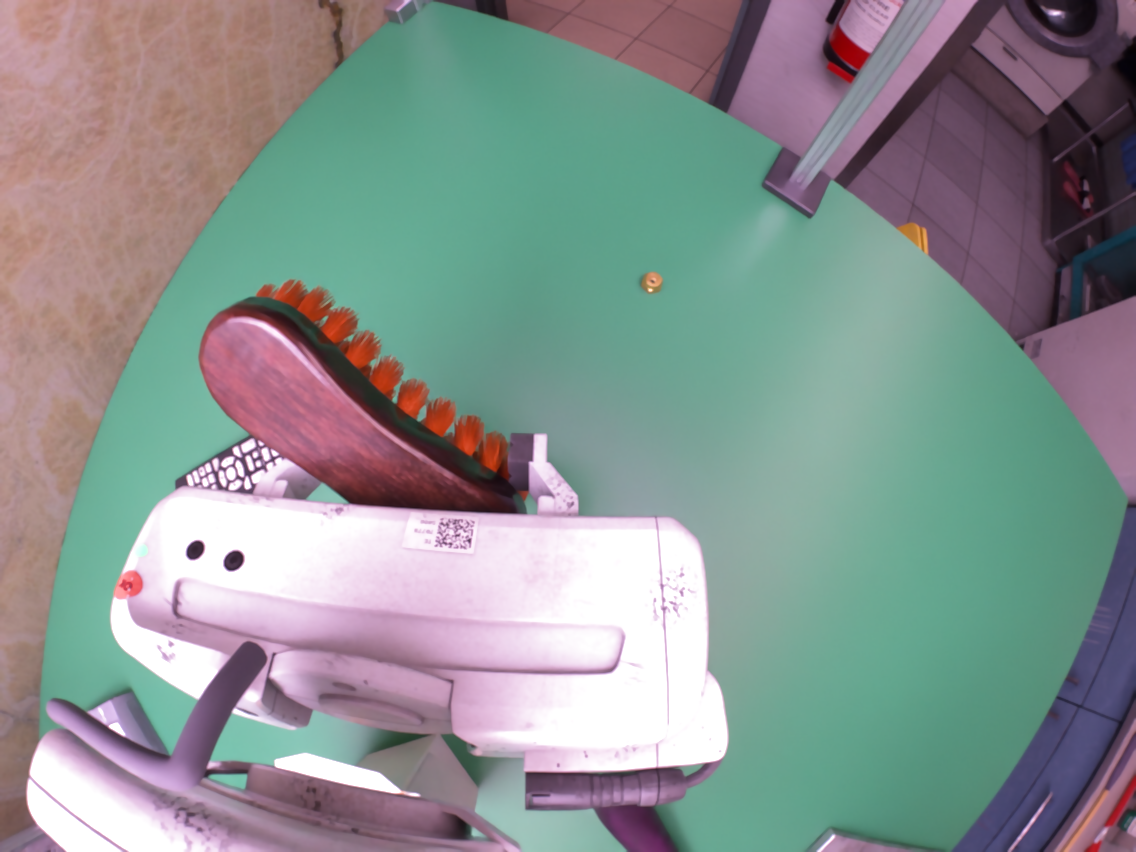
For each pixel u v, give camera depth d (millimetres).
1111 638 500
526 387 413
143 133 300
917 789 341
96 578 402
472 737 103
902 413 399
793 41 884
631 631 126
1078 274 1128
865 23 600
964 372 401
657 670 117
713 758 109
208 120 364
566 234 429
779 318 414
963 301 411
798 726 365
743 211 428
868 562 383
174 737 375
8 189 188
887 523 387
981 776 332
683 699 111
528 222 432
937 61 653
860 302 414
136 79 254
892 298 413
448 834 83
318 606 127
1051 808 372
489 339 419
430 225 435
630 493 400
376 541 143
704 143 439
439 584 135
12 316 250
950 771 340
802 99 1043
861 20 602
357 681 99
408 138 450
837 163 1170
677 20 1497
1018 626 360
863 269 418
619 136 442
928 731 352
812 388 405
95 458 421
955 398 398
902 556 382
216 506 146
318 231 440
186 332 433
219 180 431
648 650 122
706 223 427
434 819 83
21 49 124
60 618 395
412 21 477
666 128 442
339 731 378
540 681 115
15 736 303
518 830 360
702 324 415
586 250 427
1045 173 1369
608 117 445
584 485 402
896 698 362
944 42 598
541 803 99
